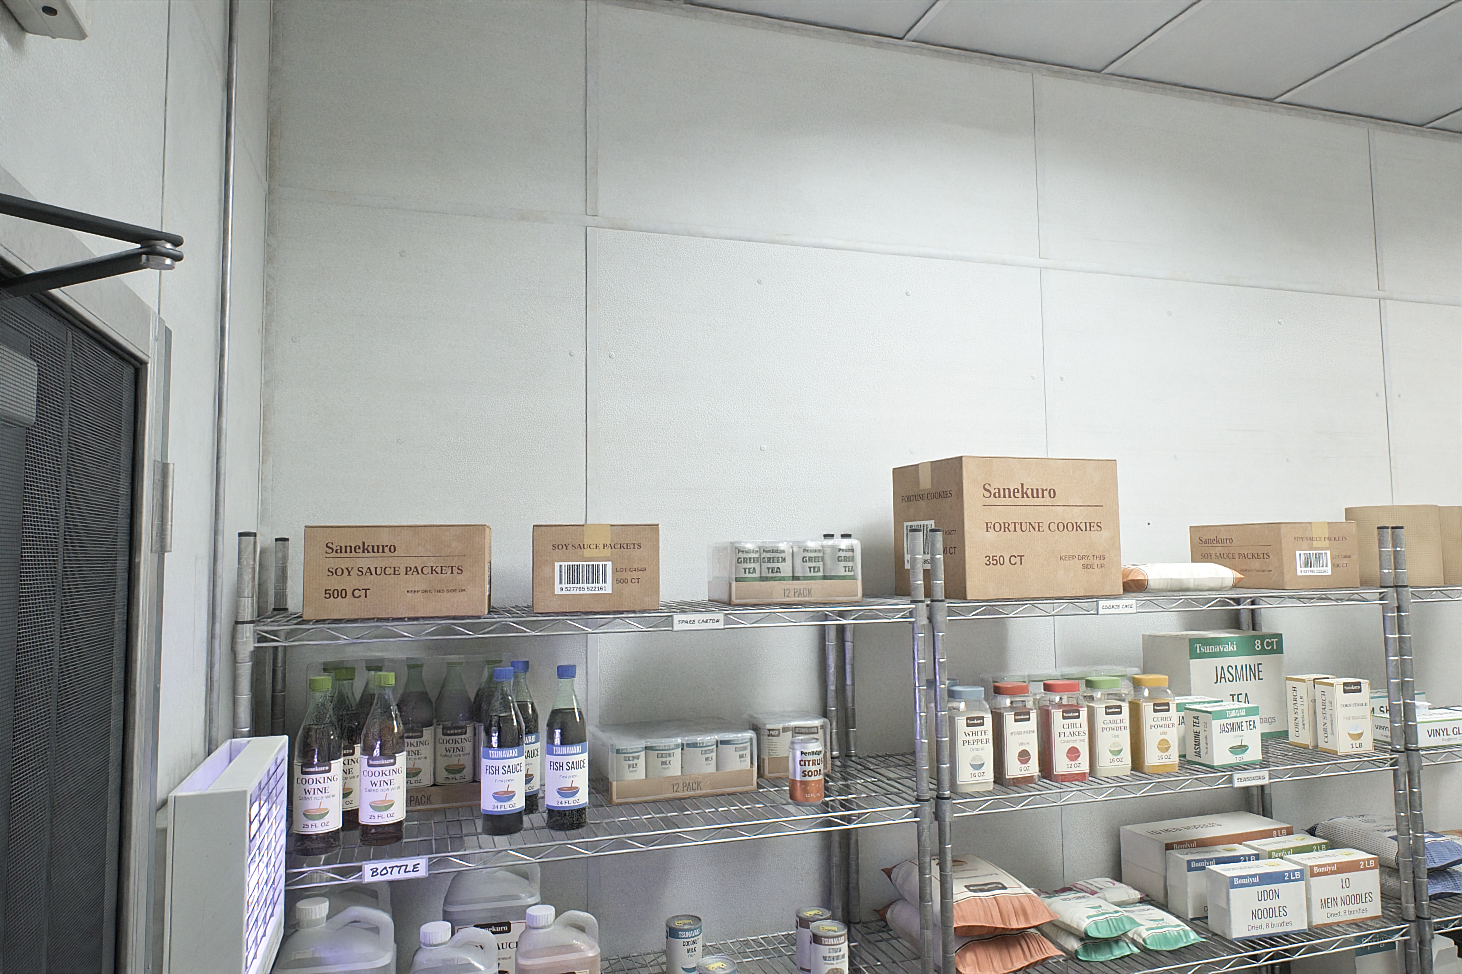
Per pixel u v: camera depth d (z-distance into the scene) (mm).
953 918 1893
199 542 1455
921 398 2497
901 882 2196
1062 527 2117
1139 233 2755
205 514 1494
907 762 2257
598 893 2147
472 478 2136
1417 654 2954
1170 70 2734
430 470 2110
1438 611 2995
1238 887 2168
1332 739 2285
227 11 1615
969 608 2492
